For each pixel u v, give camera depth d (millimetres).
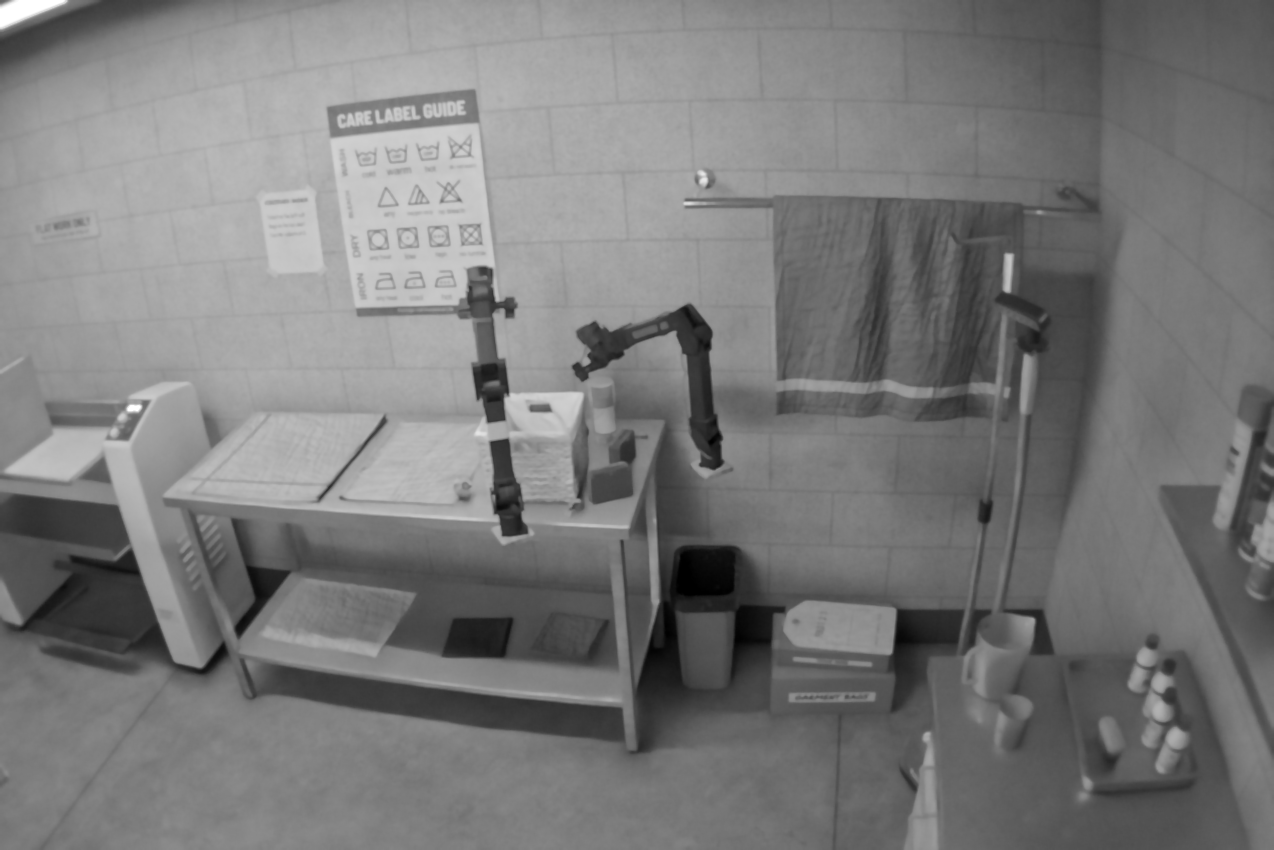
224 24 2678
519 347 2979
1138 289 2073
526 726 2984
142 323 3260
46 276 3272
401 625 3159
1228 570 1182
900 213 2236
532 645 3018
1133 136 2011
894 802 2519
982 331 2335
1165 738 1454
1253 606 1096
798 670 2883
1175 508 1353
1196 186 1629
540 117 2638
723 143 2564
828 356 2436
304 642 3086
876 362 2431
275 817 2628
